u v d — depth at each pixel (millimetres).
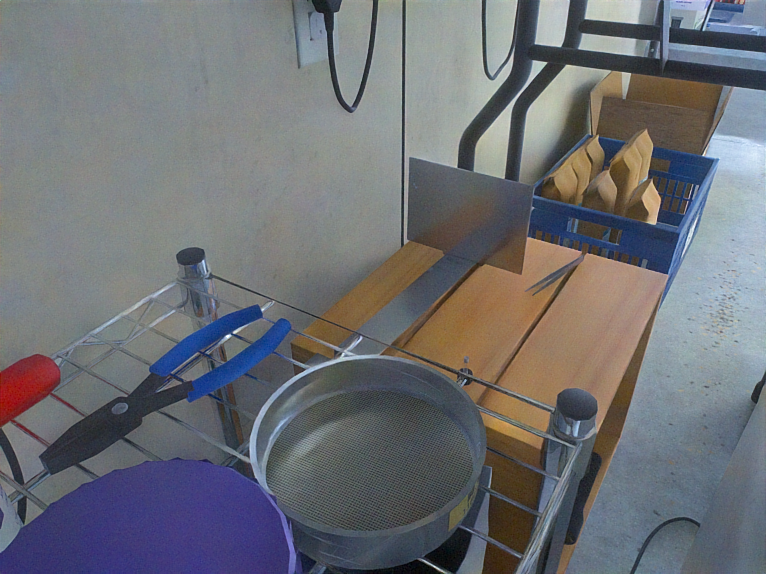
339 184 799
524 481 591
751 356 1111
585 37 1535
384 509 327
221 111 591
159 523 186
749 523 339
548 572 457
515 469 589
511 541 648
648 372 1081
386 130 859
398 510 326
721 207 1589
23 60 425
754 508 346
